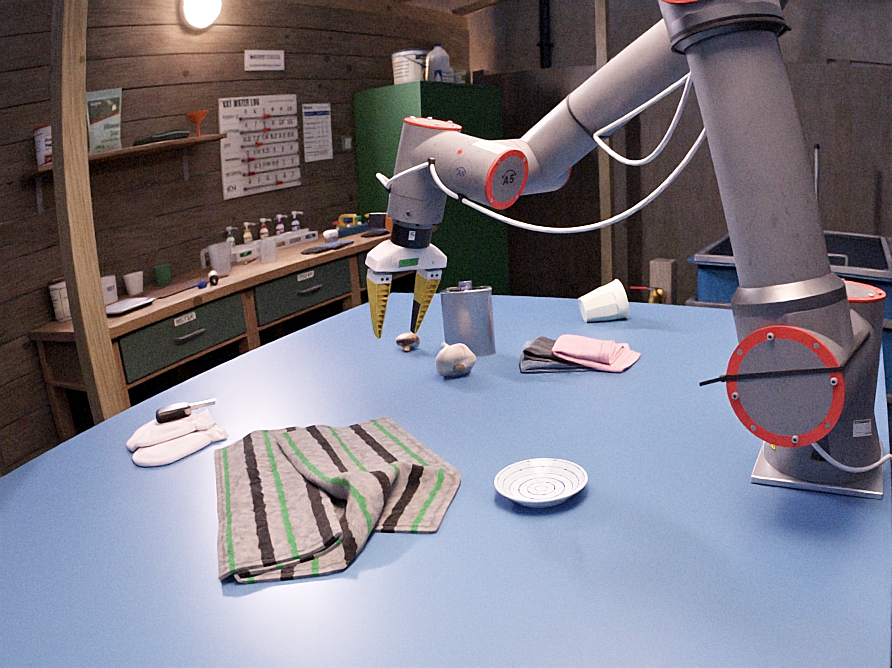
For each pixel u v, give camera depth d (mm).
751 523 725
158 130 2151
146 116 2075
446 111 3328
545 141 845
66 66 978
